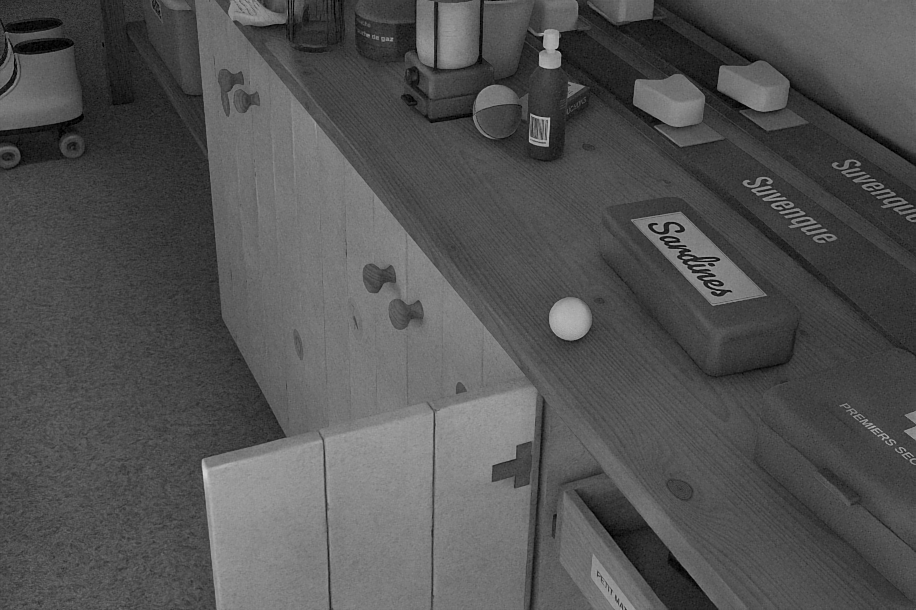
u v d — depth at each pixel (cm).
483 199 150.9
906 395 109.0
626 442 114.6
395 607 133.4
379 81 178.1
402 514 127.6
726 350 121.1
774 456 109.7
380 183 154.7
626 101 169.1
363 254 169.0
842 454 102.6
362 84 177.2
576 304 125.5
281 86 188.4
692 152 158.8
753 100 166.2
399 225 154.3
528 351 125.8
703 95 162.1
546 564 141.3
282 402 226.8
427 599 134.8
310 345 202.1
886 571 100.6
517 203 150.3
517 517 134.5
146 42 338.4
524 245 142.4
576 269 138.5
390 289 161.9
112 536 215.8
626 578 124.0
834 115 171.7
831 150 160.1
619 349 126.4
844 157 158.7
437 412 123.3
